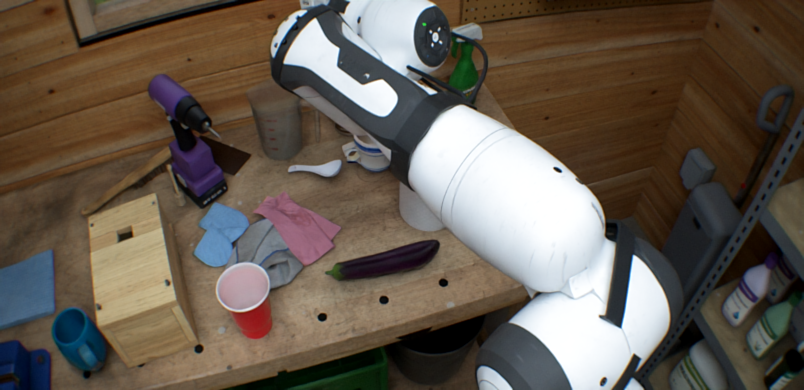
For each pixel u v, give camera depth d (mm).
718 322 1433
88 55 1071
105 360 935
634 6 1529
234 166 1261
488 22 1408
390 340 1178
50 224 1137
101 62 1097
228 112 1326
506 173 459
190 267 1085
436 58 656
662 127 1997
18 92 1047
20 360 854
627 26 1573
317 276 1085
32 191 1202
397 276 1092
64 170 1241
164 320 888
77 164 1248
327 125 1369
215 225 1151
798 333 1370
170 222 1157
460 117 504
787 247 1097
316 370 1616
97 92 1142
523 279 456
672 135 2009
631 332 441
